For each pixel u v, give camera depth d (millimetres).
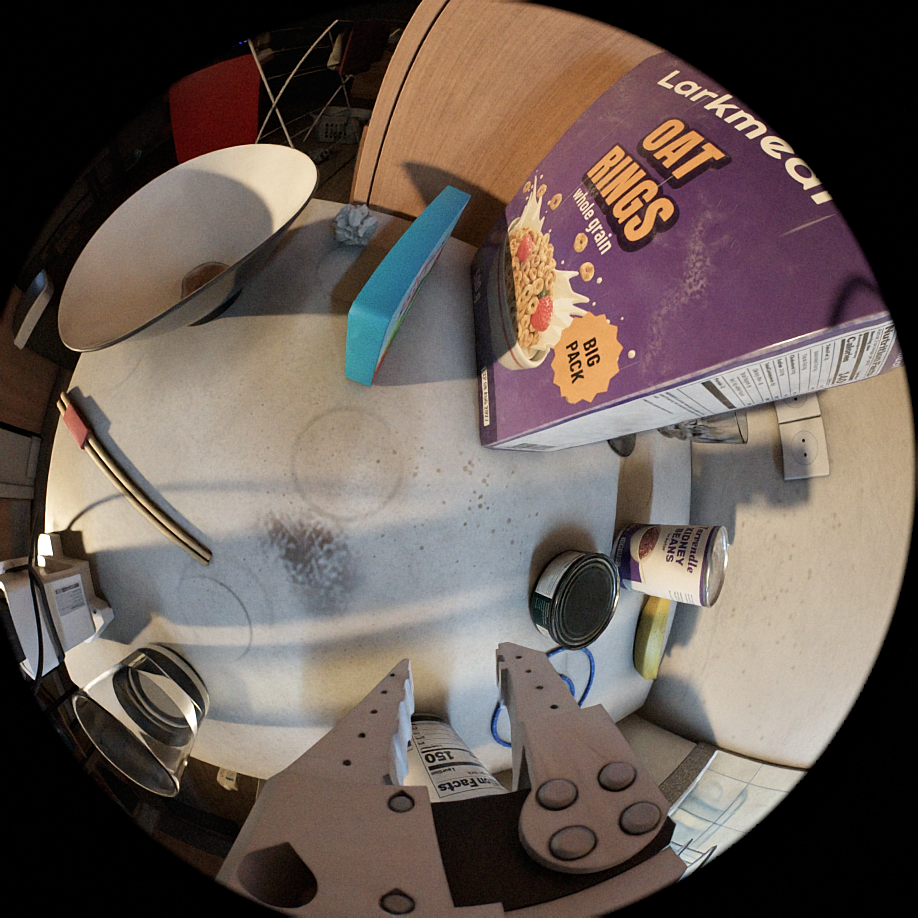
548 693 56
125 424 108
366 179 182
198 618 119
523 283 145
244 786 468
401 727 55
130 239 59
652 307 71
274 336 156
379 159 157
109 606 84
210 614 123
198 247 114
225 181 86
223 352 142
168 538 118
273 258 156
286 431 156
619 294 84
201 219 99
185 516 125
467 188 189
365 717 51
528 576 209
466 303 213
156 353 119
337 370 171
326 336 170
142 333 63
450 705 174
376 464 175
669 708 245
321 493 161
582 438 159
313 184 89
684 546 176
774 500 207
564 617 184
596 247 88
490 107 93
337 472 166
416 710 164
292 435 157
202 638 118
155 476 118
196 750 85
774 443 216
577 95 58
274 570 145
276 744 119
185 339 129
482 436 199
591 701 231
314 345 166
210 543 131
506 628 198
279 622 141
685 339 62
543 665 71
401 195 204
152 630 100
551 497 224
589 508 240
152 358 118
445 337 203
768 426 227
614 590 206
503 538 203
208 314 113
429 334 198
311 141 860
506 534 205
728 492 289
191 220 94
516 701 55
